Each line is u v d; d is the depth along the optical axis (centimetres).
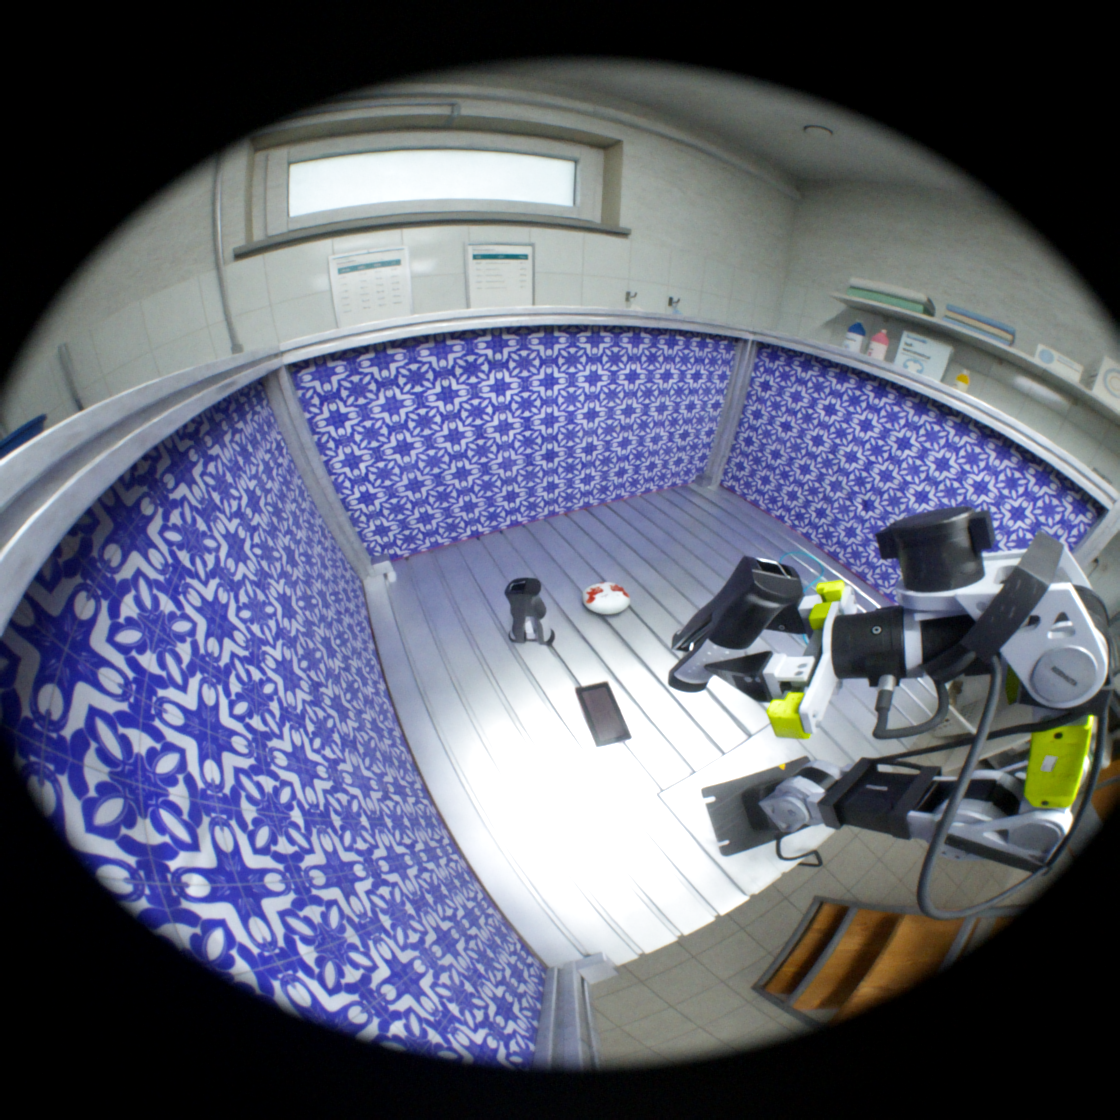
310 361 40.0
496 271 81.1
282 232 43.0
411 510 70.9
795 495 86.1
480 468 71.7
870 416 58.1
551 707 53.8
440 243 66.2
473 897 25.3
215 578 18.9
